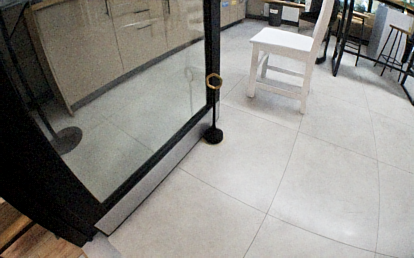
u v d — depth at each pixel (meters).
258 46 1.176
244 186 0.822
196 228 0.668
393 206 0.537
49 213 0.408
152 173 0.764
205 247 0.598
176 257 0.565
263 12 3.658
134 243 0.606
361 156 0.848
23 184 0.339
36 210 0.376
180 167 0.935
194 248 0.596
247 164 0.926
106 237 0.614
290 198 0.737
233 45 2.394
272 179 0.836
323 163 0.866
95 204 0.521
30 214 0.357
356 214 0.586
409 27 1.366
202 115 1.011
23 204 0.338
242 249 0.578
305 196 0.731
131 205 0.694
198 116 1.001
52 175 0.372
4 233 0.363
